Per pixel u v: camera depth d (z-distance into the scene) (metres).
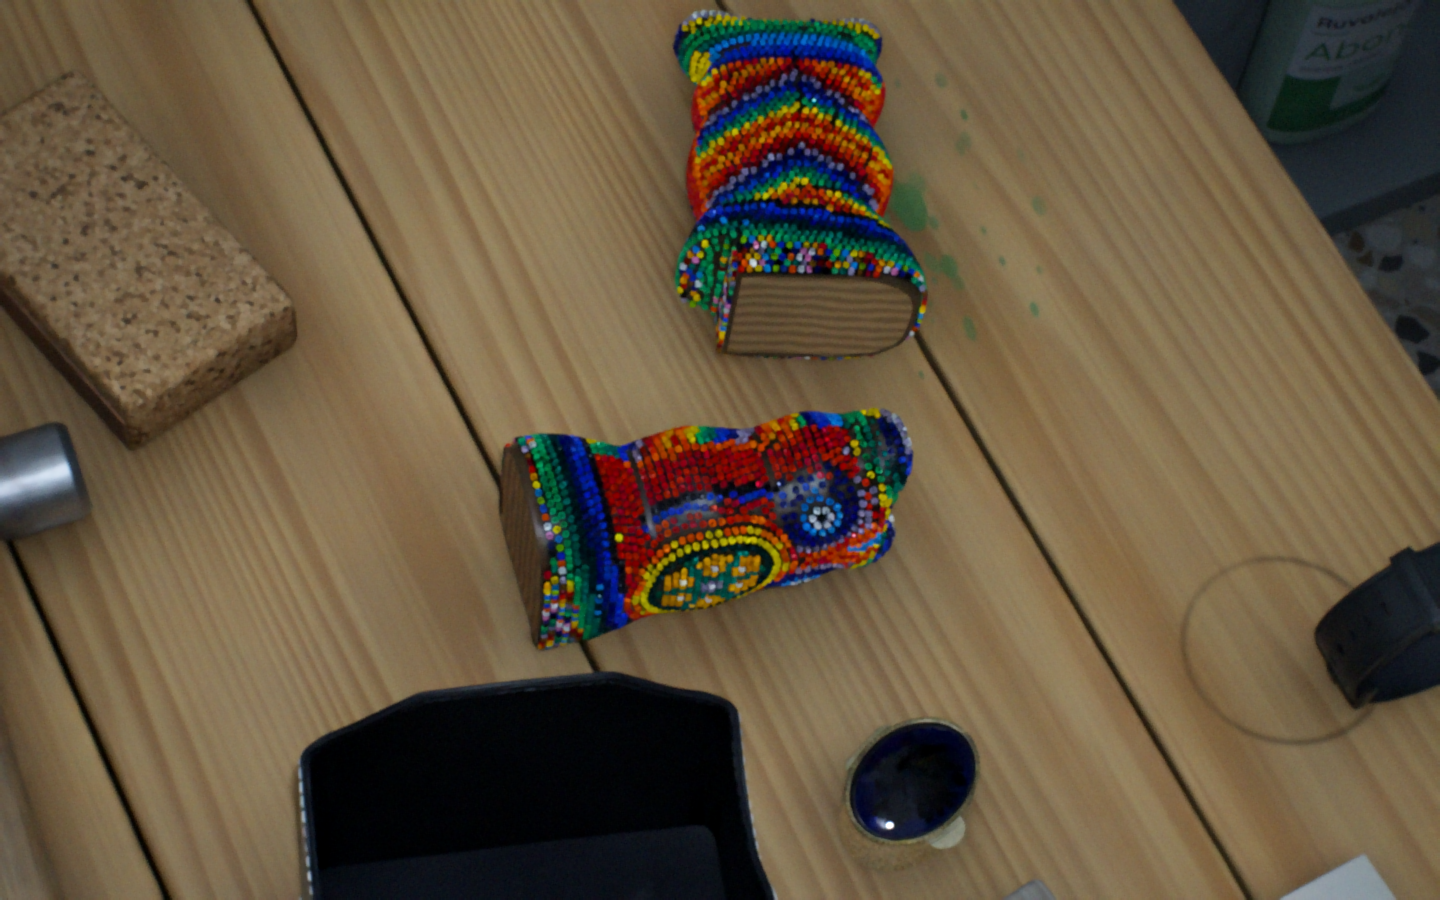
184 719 0.989
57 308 1.019
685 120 1.102
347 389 1.046
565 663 1.006
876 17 1.127
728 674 1.008
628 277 1.072
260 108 1.093
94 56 1.098
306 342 1.053
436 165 1.087
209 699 0.993
